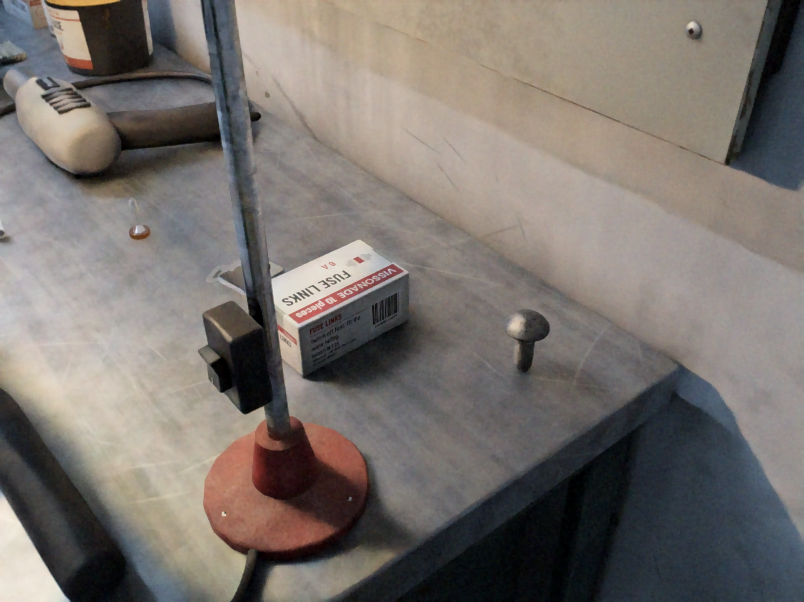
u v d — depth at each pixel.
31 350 0.584
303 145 0.849
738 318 0.534
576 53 0.515
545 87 0.548
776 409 0.538
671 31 0.454
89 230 0.716
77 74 1.019
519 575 0.917
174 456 0.500
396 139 0.773
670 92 0.470
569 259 0.643
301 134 0.871
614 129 0.555
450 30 0.602
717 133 0.456
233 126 0.327
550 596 0.809
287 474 0.445
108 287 0.646
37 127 0.773
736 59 0.429
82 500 0.441
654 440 0.646
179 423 0.523
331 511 0.451
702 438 0.603
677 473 0.640
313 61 0.840
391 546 0.445
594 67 0.508
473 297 0.630
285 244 0.694
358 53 0.768
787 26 0.425
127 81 0.999
